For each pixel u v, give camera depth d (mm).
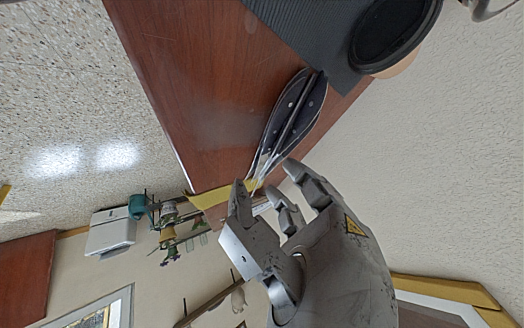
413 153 244
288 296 54
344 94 252
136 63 97
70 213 1133
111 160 898
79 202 1077
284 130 202
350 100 285
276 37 123
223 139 210
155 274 1344
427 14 100
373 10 126
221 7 92
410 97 231
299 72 159
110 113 675
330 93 233
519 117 150
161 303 1235
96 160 848
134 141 861
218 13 94
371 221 338
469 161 190
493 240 184
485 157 178
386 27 123
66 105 572
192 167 235
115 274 1249
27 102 509
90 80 545
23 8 356
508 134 159
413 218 263
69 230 1315
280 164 432
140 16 80
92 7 409
